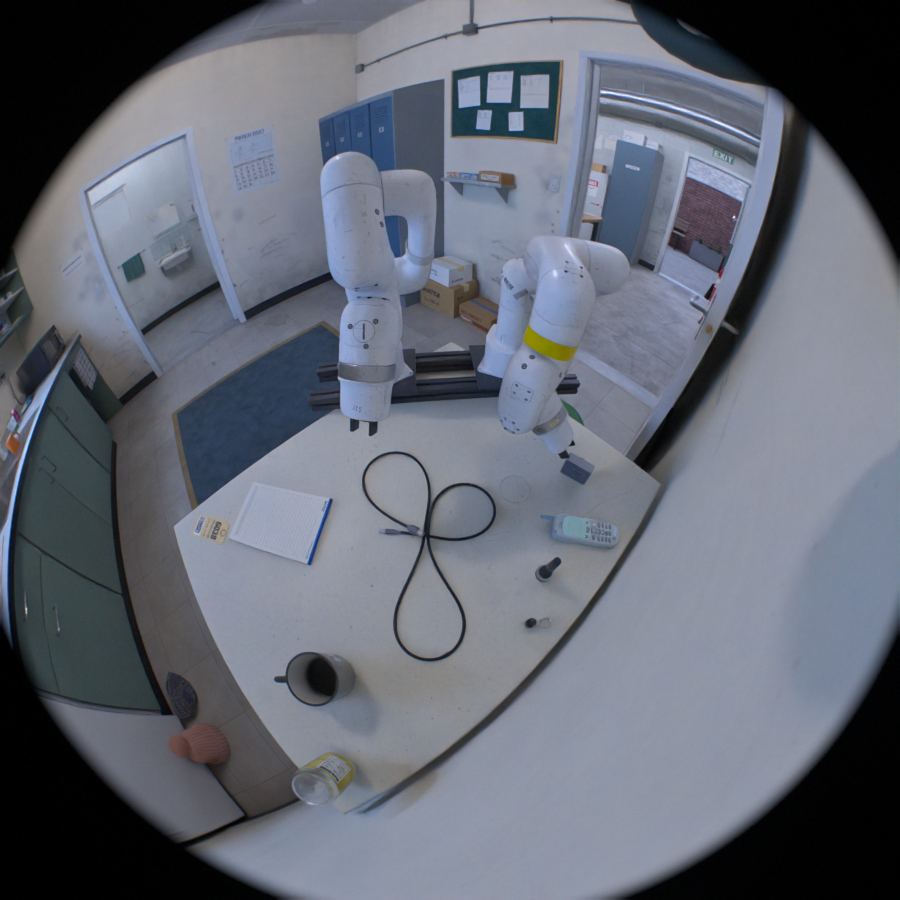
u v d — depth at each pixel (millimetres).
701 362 1369
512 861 60
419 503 594
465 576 509
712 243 4560
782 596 95
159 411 1790
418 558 522
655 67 406
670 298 3062
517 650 429
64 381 907
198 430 1658
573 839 60
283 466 638
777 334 305
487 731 343
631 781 81
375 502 593
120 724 295
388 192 353
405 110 1212
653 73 473
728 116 1026
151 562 1098
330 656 364
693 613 185
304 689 333
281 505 573
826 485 98
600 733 154
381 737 334
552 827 80
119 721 302
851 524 61
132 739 290
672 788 55
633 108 1988
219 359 2145
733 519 223
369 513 578
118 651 579
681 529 359
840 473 85
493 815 126
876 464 50
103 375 1548
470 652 429
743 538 183
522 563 522
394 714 361
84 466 975
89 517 863
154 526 1228
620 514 575
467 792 189
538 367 413
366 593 486
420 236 451
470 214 1920
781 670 59
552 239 361
